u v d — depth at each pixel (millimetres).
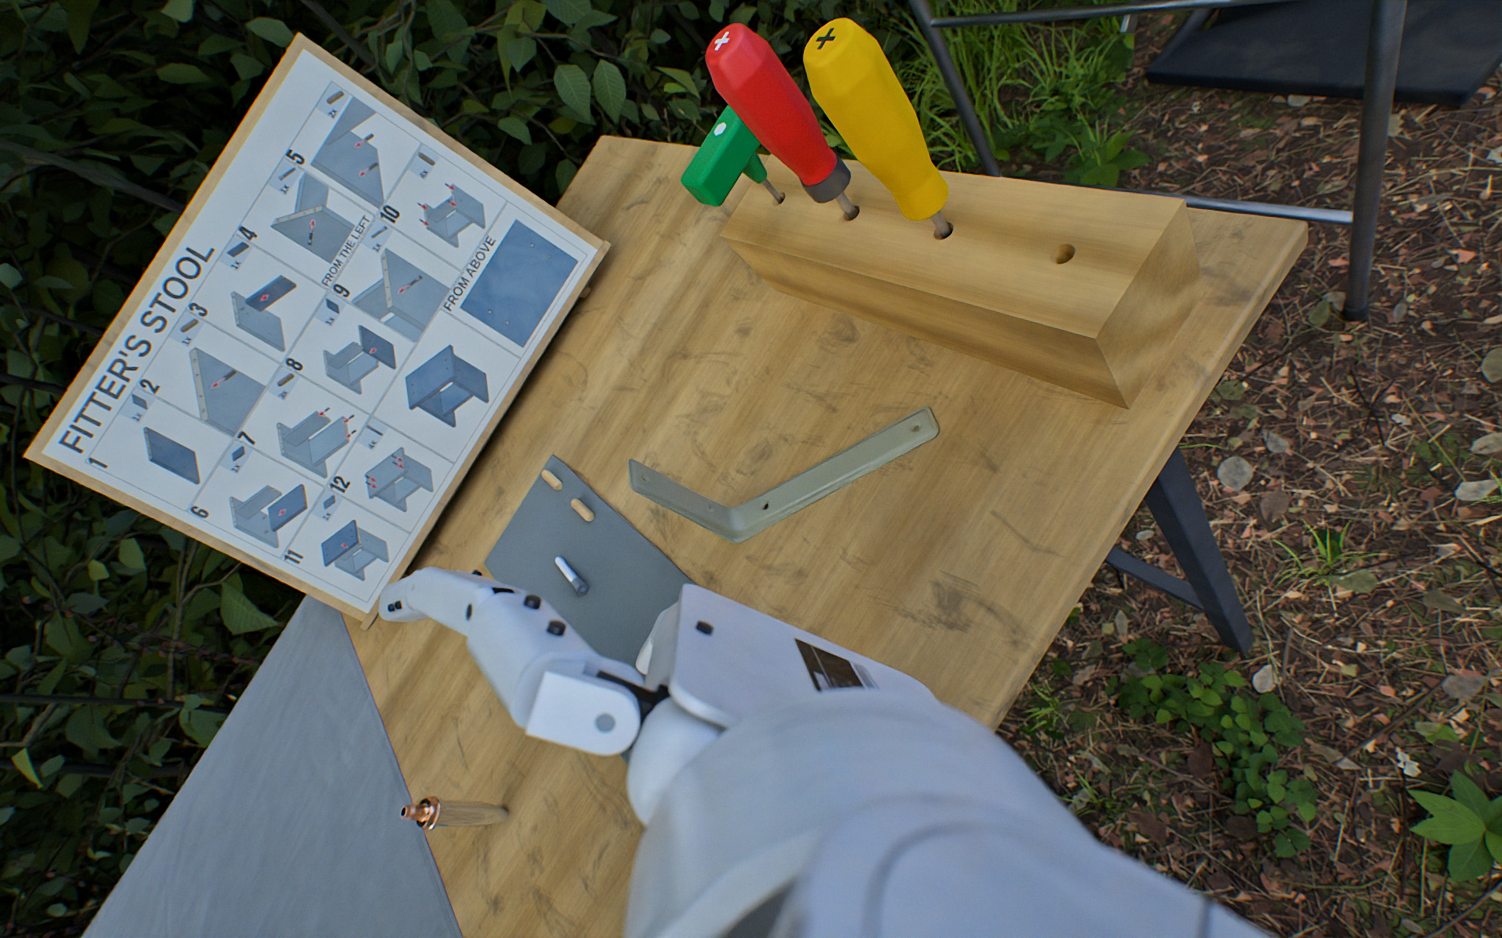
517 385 680
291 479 663
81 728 1350
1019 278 333
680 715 130
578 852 450
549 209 679
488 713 556
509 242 675
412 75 1062
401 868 546
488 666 150
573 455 620
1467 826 736
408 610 209
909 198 339
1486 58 976
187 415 640
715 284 591
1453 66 995
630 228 712
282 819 679
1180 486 490
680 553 496
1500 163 944
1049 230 334
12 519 1246
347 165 640
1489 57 974
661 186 707
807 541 435
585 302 709
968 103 1064
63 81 1346
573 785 474
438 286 667
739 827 85
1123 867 73
